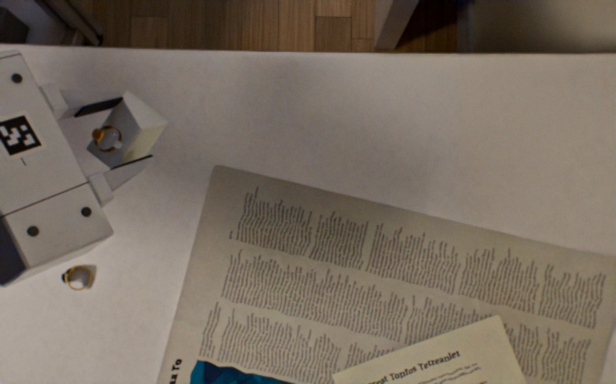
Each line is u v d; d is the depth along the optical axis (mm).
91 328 641
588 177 653
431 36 1452
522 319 642
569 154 655
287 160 654
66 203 457
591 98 660
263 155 654
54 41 1295
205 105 658
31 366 638
